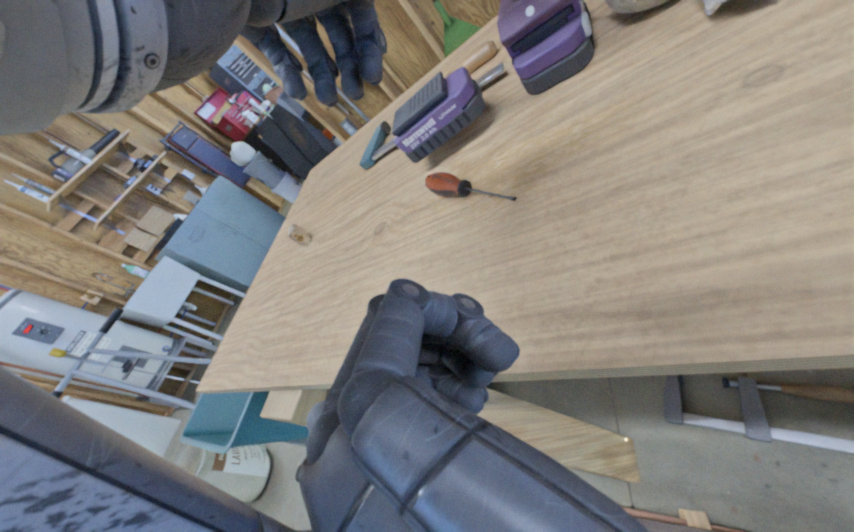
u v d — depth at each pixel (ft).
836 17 0.611
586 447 2.104
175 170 12.360
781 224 0.504
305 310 1.525
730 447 2.095
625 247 0.651
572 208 0.791
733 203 0.563
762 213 0.527
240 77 14.310
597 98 0.938
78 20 0.208
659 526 1.956
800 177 0.519
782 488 1.879
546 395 3.020
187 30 0.282
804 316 0.436
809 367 0.440
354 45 0.627
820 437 1.856
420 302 0.306
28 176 9.545
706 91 0.713
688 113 0.714
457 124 1.222
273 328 1.673
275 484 4.990
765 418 2.018
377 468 0.178
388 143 1.846
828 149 0.514
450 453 0.173
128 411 8.551
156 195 11.704
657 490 2.213
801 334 0.429
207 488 0.226
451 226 1.091
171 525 0.189
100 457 0.172
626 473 2.234
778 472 1.918
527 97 1.197
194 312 11.781
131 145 11.550
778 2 0.709
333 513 0.200
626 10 0.965
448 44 5.531
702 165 0.634
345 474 0.206
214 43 0.311
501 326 0.749
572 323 0.642
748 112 0.628
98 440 0.176
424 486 0.167
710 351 0.481
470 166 1.211
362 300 1.226
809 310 0.436
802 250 0.472
